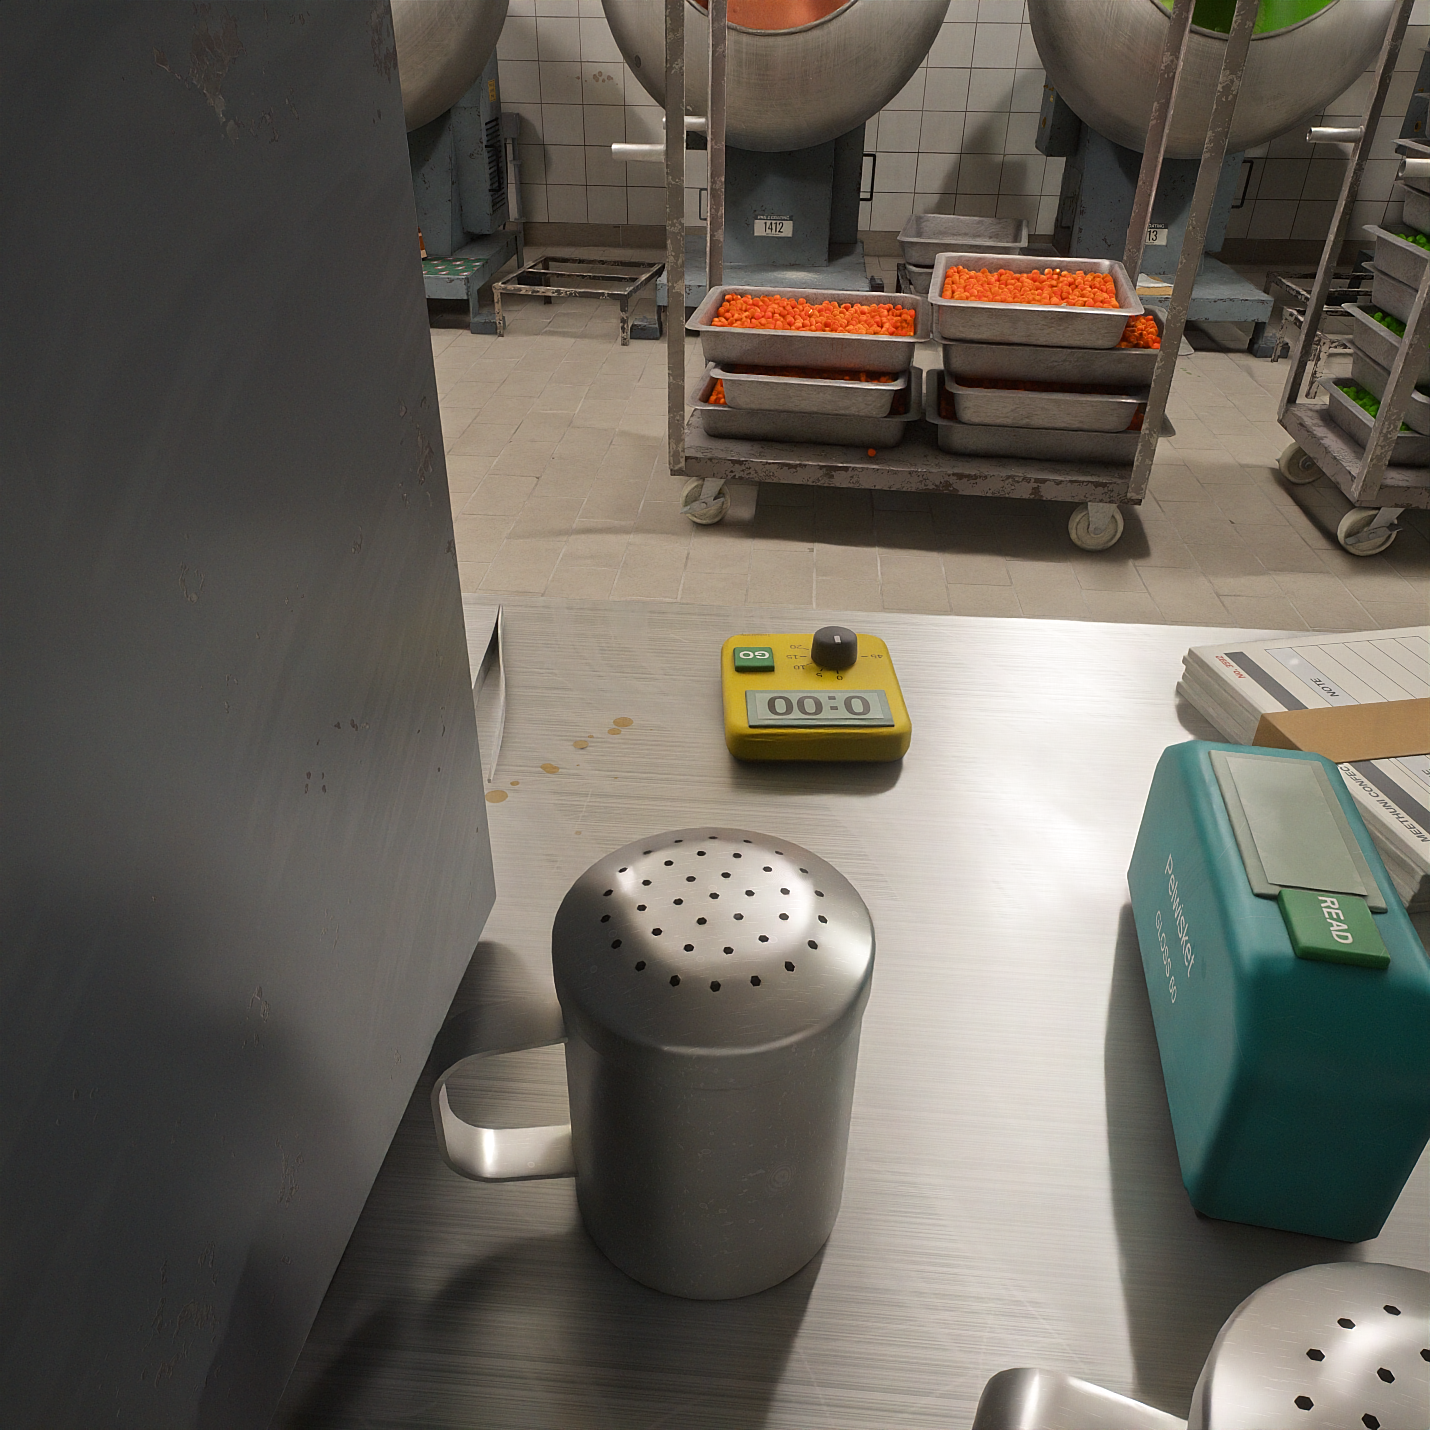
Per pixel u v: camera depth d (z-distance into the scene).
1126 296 2.612
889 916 0.390
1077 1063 0.338
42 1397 0.168
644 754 0.470
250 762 0.211
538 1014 0.264
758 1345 0.268
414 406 0.276
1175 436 3.520
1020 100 5.352
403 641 0.281
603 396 3.801
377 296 0.250
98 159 0.158
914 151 5.498
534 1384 0.260
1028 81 5.310
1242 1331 0.181
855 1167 0.308
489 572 2.674
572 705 0.501
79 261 0.155
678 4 2.273
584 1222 0.294
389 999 0.291
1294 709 0.462
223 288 0.190
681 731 0.484
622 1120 0.249
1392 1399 0.166
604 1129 0.256
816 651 0.493
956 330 2.589
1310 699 0.469
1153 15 3.554
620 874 0.263
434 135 4.568
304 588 0.227
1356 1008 0.264
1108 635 0.560
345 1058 0.266
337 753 0.248
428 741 0.304
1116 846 0.423
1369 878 0.293
